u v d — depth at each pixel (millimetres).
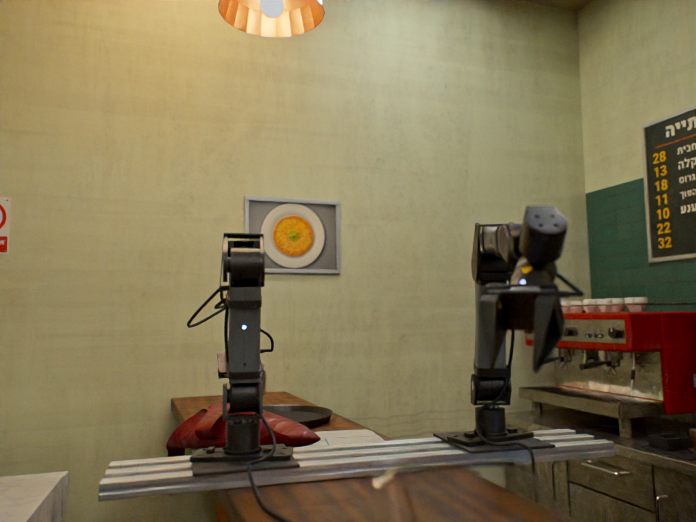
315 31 2737
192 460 1131
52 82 2332
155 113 2454
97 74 2391
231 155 2546
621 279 2948
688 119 2617
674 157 2677
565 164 3161
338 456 1201
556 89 3187
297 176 2639
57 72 2341
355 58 2794
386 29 2866
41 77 2320
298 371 2556
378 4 2864
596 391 2648
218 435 1405
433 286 2821
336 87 2746
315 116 2696
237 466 1094
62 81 2344
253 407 1172
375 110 2804
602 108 3091
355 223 2714
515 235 986
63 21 2368
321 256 2638
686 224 2613
